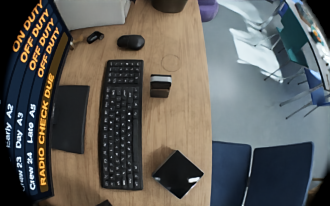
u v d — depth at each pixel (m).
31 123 0.256
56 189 0.394
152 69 0.556
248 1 1.915
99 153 0.461
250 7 1.862
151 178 0.461
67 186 0.408
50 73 0.338
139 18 0.616
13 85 0.181
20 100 0.211
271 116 1.391
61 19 0.327
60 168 0.421
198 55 0.595
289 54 1.088
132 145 0.468
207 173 0.484
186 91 0.549
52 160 0.423
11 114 0.177
